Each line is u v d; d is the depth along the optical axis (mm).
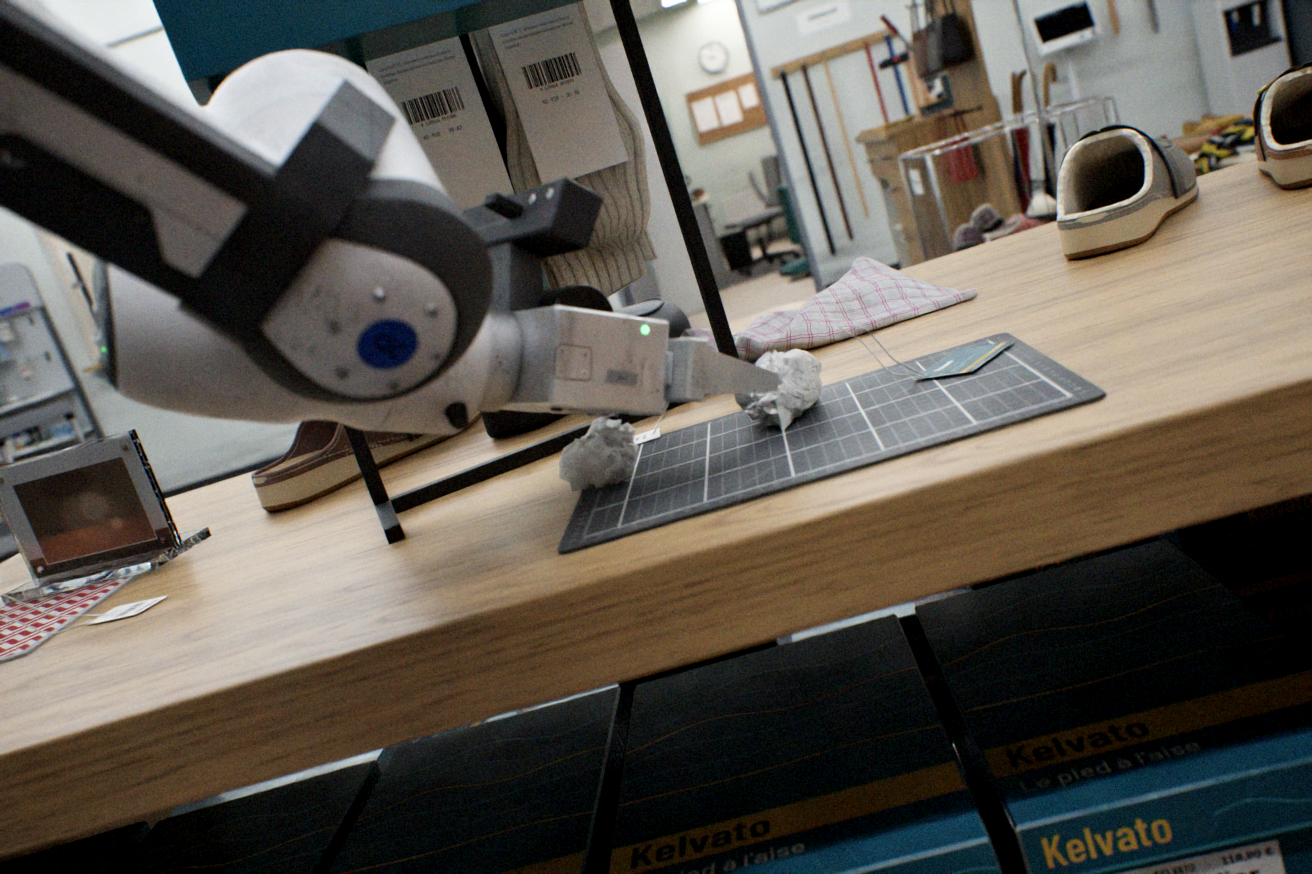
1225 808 599
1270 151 1008
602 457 707
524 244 620
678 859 679
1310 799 595
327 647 598
